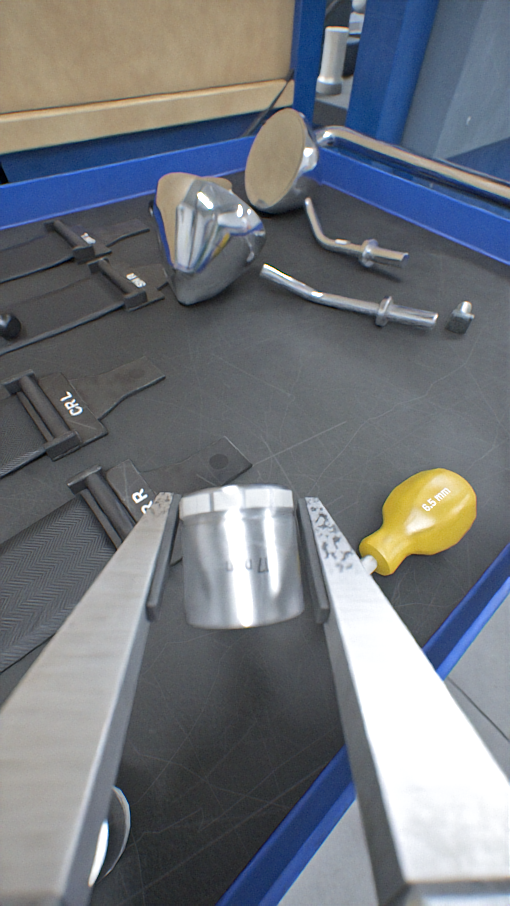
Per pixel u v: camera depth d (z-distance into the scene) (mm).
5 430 204
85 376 236
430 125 508
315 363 252
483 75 486
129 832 117
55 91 365
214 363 248
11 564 162
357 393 237
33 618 150
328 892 676
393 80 462
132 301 273
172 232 248
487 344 272
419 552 160
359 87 489
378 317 268
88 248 312
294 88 501
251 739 132
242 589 73
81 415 213
